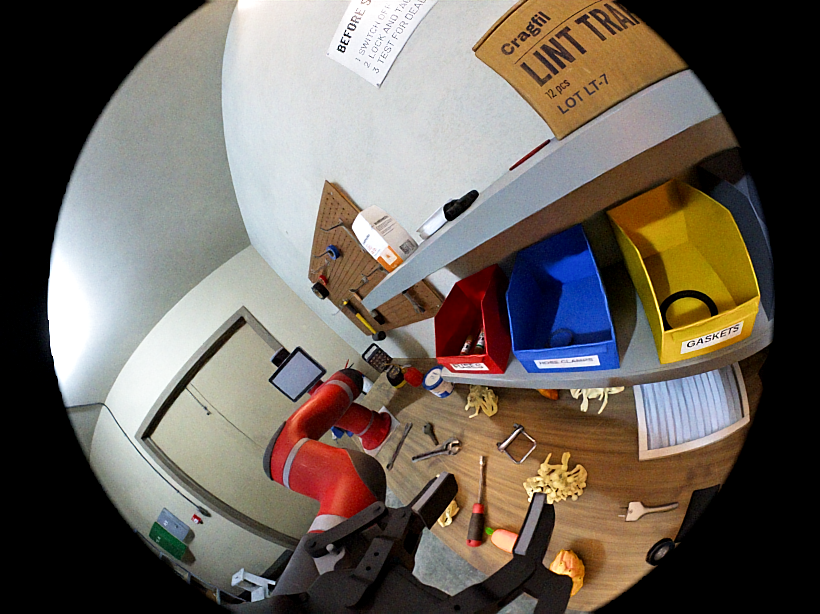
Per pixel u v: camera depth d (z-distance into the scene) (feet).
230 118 1.586
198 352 3.783
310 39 0.600
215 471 3.032
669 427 0.394
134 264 1.656
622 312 0.640
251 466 3.818
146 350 2.661
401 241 1.073
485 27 0.358
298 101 1.110
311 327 6.077
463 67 0.588
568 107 0.250
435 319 1.421
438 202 1.304
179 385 3.244
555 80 0.216
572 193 0.781
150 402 2.299
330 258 2.658
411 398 2.773
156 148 0.922
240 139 1.855
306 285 4.604
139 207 1.235
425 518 0.241
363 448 2.494
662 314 0.431
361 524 0.223
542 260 1.104
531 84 0.259
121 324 1.662
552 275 1.126
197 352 3.763
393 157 1.209
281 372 2.168
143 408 2.042
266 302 5.439
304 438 0.894
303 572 0.186
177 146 1.276
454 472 1.352
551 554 0.365
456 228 0.530
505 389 1.729
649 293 0.398
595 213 0.763
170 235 2.327
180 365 3.339
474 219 0.480
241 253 5.262
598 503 0.453
